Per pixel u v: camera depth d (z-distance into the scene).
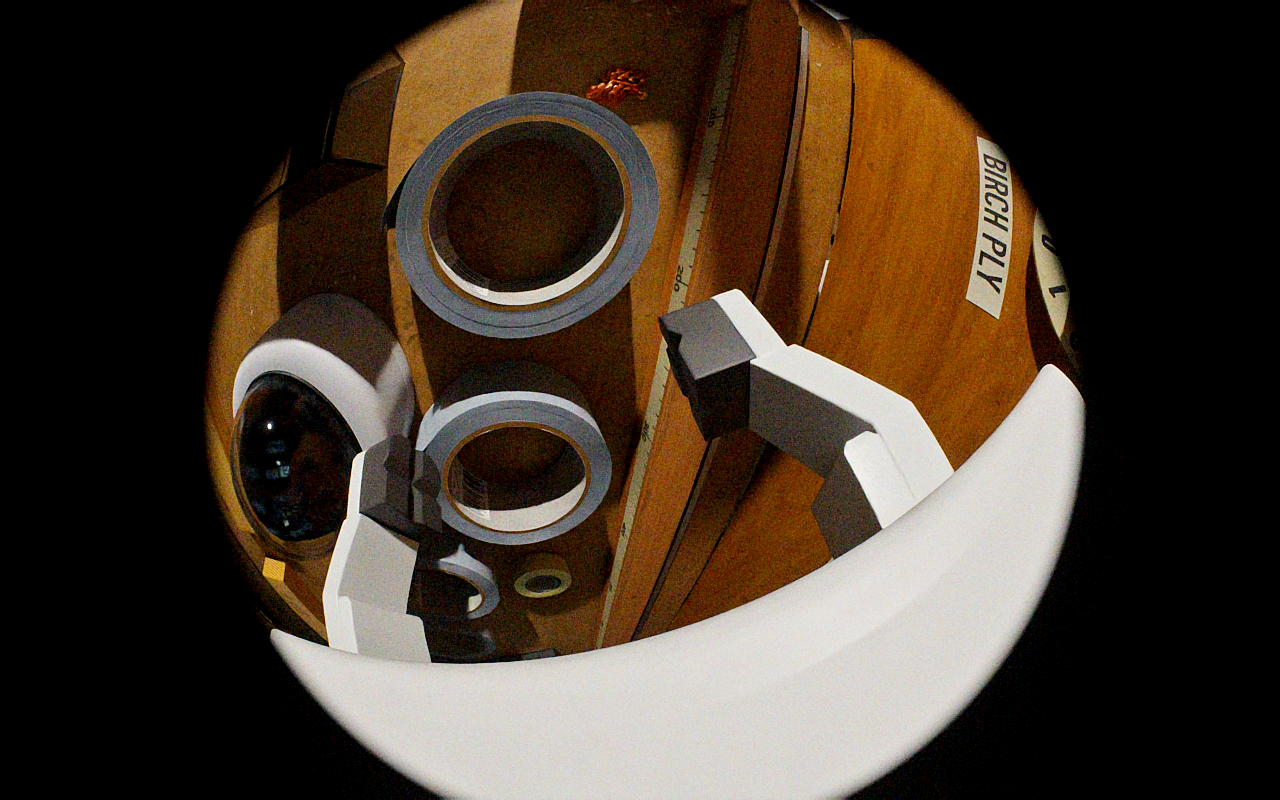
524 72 0.104
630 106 0.136
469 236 0.150
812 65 0.131
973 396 0.136
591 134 0.107
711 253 0.167
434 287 0.119
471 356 0.185
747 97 0.119
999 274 0.102
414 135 0.102
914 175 0.140
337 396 0.104
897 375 0.193
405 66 0.066
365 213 0.114
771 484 0.318
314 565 0.204
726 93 0.121
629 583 0.312
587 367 0.217
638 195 0.129
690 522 0.351
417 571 0.253
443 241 0.130
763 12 0.077
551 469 0.245
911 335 0.179
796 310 0.253
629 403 0.243
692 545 0.380
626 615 0.356
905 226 0.163
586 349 0.211
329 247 0.112
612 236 0.142
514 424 0.167
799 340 0.271
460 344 0.179
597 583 0.358
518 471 0.240
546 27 0.085
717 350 0.051
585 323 0.202
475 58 0.086
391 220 0.104
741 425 0.062
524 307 0.139
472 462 0.222
